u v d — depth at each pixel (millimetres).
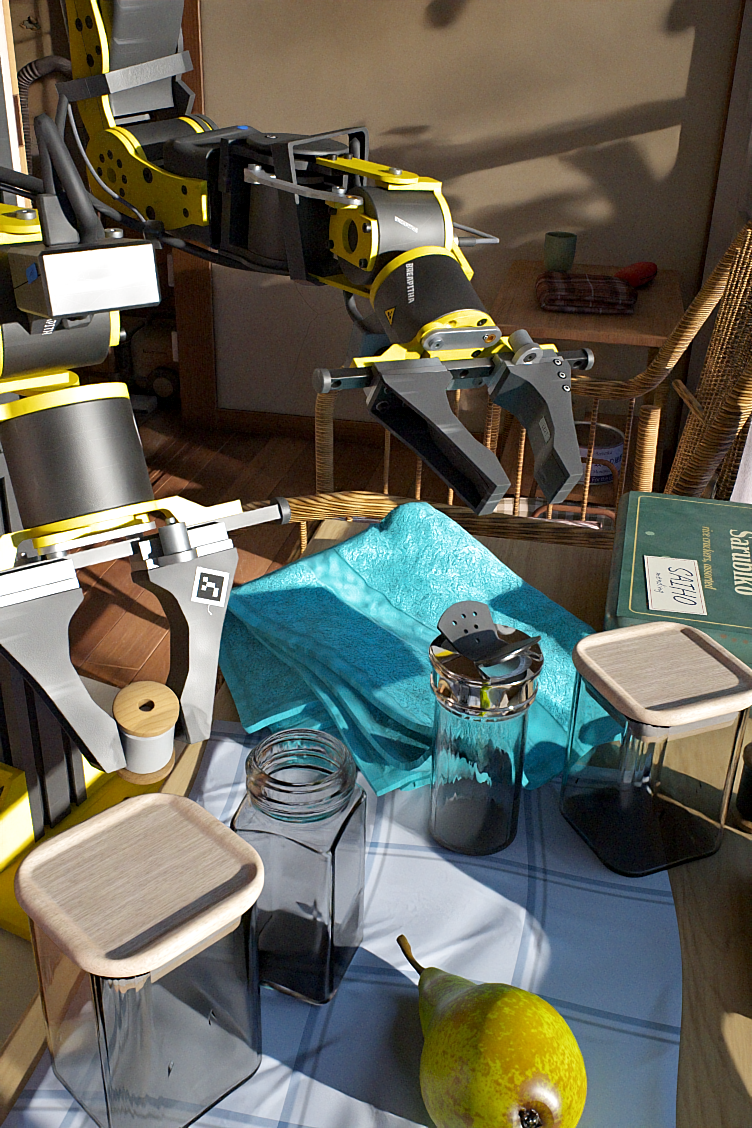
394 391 576
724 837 548
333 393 1650
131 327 3224
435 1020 392
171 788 571
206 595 487
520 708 492
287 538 2442
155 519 2511
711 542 718
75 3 723
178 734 492
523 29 2461
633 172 2544
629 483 2313
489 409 1625
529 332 2091
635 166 2538
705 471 1088
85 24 725
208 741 606
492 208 2641
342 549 704
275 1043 433
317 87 2601
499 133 2565
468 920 493
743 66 2385
